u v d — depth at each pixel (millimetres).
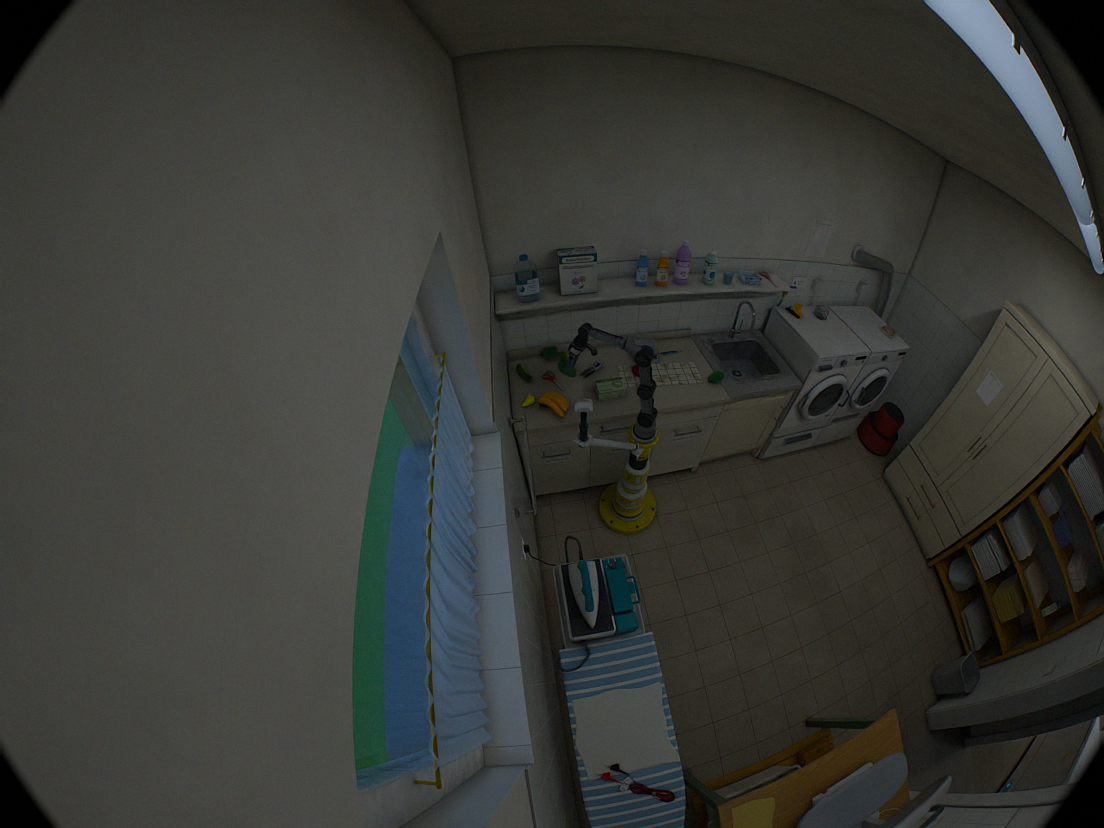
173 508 87
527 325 2174
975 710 597
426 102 572
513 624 809
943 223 1413
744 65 996
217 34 53
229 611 102
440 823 254
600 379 2143
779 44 534
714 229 1784
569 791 1153
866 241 1796
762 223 1748
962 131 388
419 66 495
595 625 1198
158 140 56
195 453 104
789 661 1659
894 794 428
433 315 848
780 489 2490
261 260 153
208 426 114
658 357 2241
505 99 1176
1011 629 782
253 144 123
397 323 394
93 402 52
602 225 1736
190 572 87
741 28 497
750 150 1394
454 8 435
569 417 1966
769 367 2213
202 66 58
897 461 2168
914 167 1242
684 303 2175
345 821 97
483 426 1192
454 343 924
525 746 606
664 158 1456
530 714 739
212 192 102
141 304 73
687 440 2307
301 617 151
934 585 1633
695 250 1889
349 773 126
